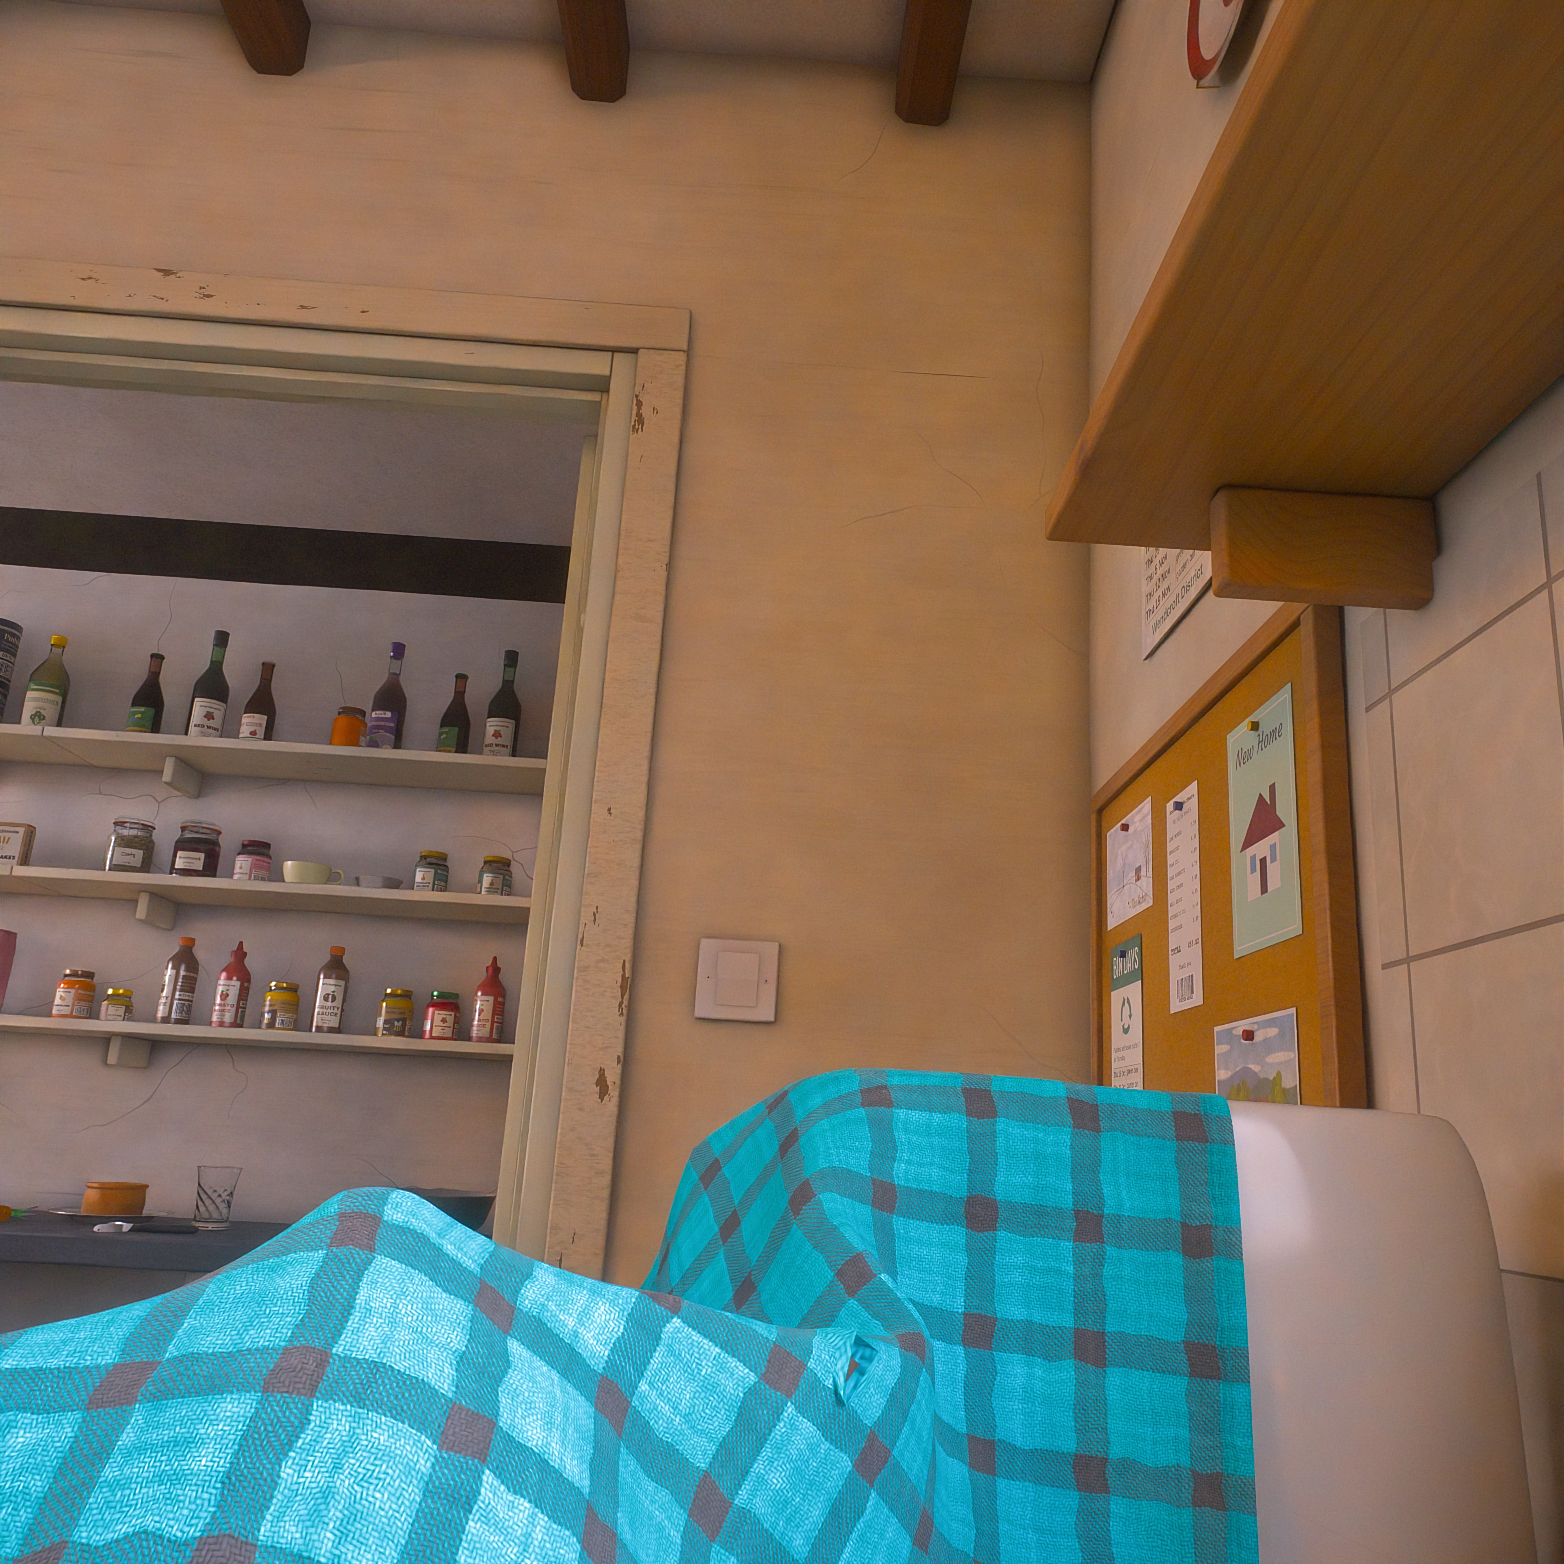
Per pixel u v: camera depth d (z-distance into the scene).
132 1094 2.806
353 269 1.612
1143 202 1.416
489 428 2.661
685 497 1.545
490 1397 0.271
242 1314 0.274
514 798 3.000
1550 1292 0.563
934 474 1.567
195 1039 2.707
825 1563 0.321
